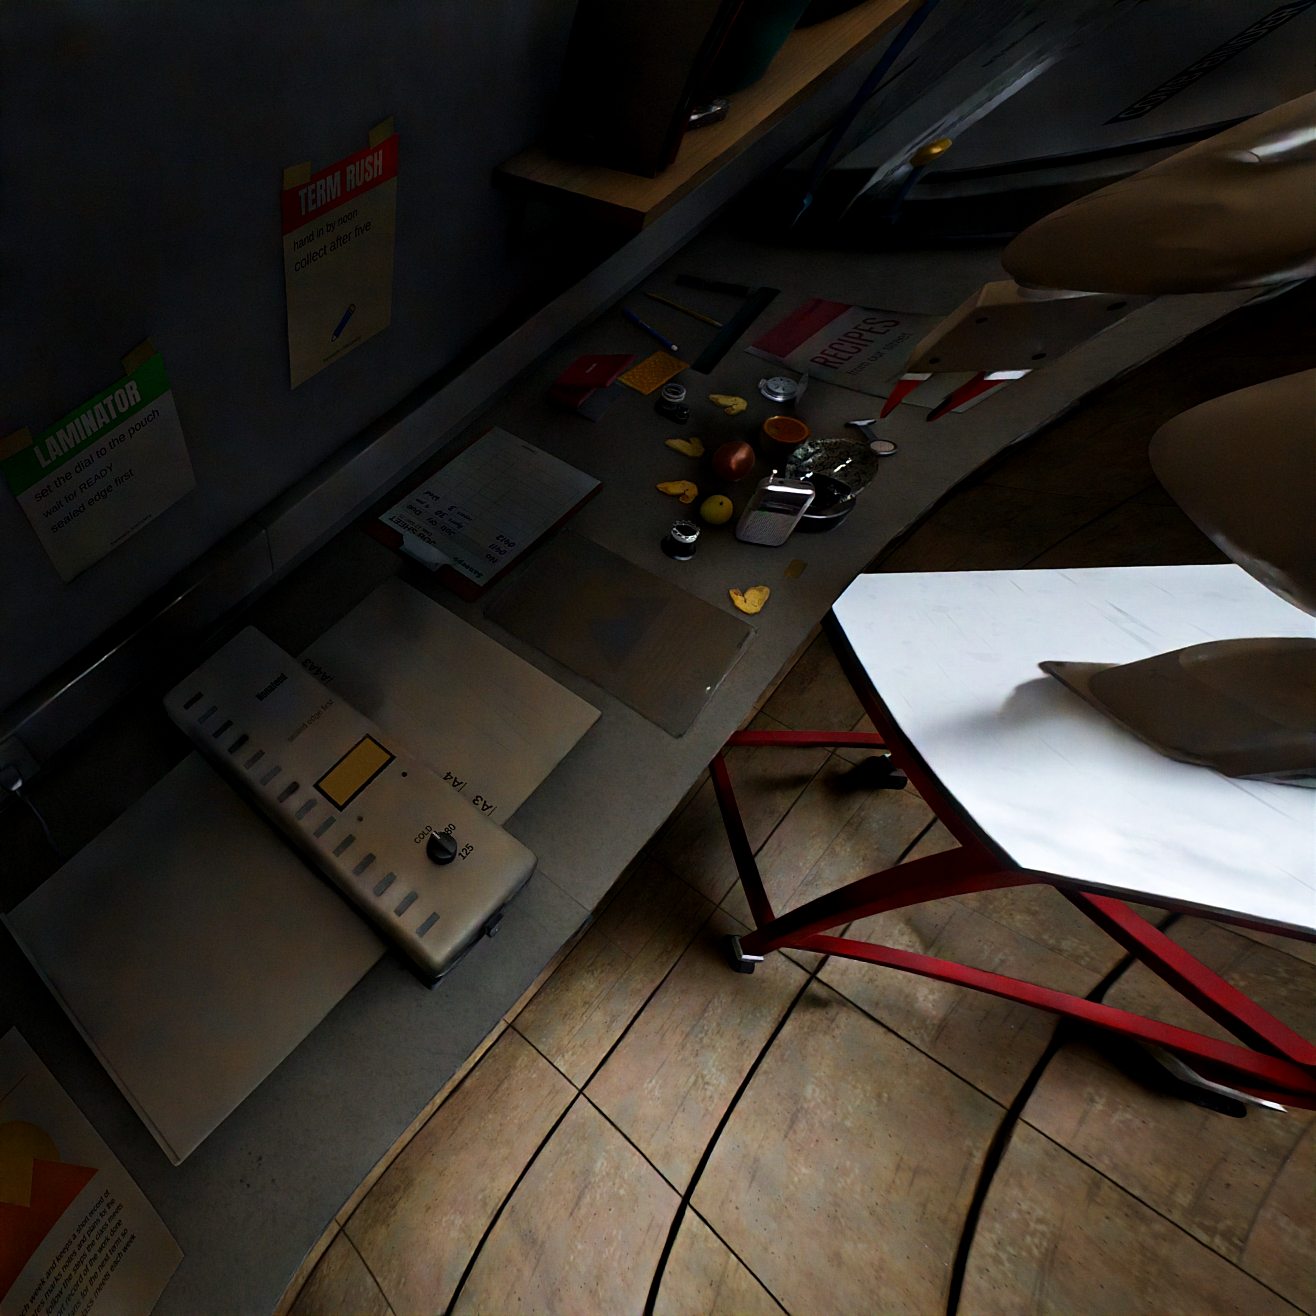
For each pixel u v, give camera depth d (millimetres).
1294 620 1116
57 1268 747
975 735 1048
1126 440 2192
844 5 1049
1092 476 2140
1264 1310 1377
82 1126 813
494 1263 1357
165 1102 775
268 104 725
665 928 1615
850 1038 1479
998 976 1363
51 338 711
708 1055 1475
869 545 1087
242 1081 776
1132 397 2271
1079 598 1150
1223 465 864
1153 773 1017
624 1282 1338
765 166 1562
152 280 751
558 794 951
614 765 960
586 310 1365
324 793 883
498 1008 819
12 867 1013
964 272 1390
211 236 770
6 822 1053
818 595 1052
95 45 587
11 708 949
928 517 2128
